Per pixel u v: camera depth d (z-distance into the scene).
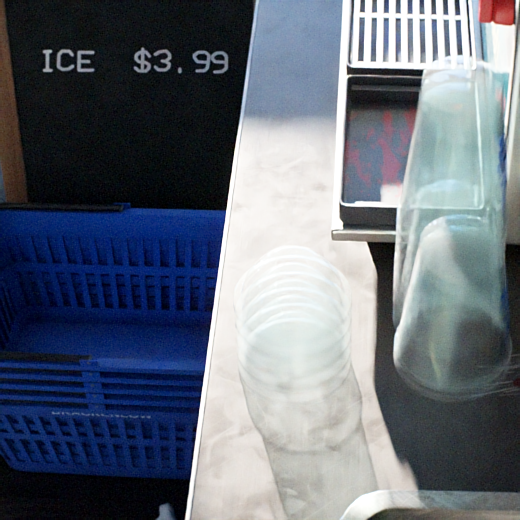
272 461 1.112
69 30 2.155
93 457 2.180
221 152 2.262
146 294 2.279
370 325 1.212
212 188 2.303
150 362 1.970
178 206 2.329
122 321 2.315
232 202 1.330
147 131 2.250
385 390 1.160
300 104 1.429
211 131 2.241
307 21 1.532
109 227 2.205
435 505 1.073
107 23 2.144
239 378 1.174
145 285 2.268
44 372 1.994
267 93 1.444
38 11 2.140
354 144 1.323
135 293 2.288
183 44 2.155
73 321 2.323
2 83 2.213
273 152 1.377
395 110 1.357
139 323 2.314
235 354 1.193
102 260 2.257
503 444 1.115
